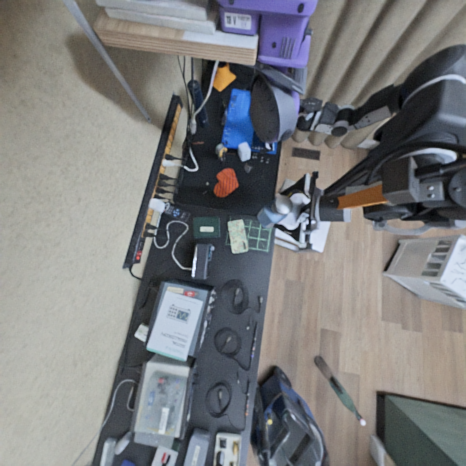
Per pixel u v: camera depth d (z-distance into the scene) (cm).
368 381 128.3
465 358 131.1
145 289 64.1
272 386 114.2
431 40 85.6
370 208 23.5
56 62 30.0
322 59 100.3
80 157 36.7
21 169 27.8
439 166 14.8
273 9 18.1
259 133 37.0
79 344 44.1
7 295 28.6
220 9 19.2
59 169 33.2
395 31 80.8
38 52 27.5
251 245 67.6
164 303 54.4
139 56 48.3
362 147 165.4
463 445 89.5
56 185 33.1
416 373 129.3
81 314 43.3
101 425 58.0
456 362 130.6
